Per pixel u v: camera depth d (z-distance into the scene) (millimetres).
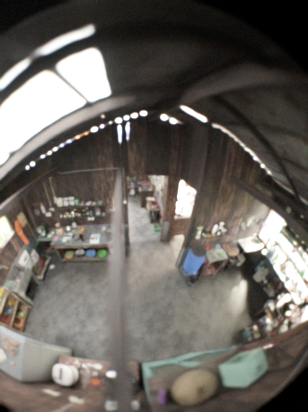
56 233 3110
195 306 2251
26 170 2374
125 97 758
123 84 629
